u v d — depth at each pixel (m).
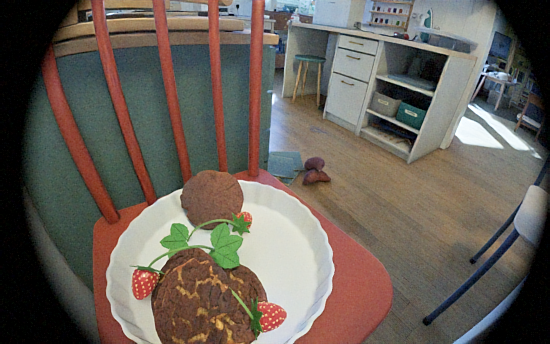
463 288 0.565
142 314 0.243
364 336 0.257
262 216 0.397
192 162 0.544
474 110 3.126
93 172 0.313
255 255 0.331
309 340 0.249
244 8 3.106
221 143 0.428
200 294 0.215
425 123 1.378
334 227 0.401
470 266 0.870
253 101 0.438
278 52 3.455
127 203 0.493
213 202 0.370
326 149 1.601
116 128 0.408
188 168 0.406
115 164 0.438
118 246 0.268
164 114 0.451
